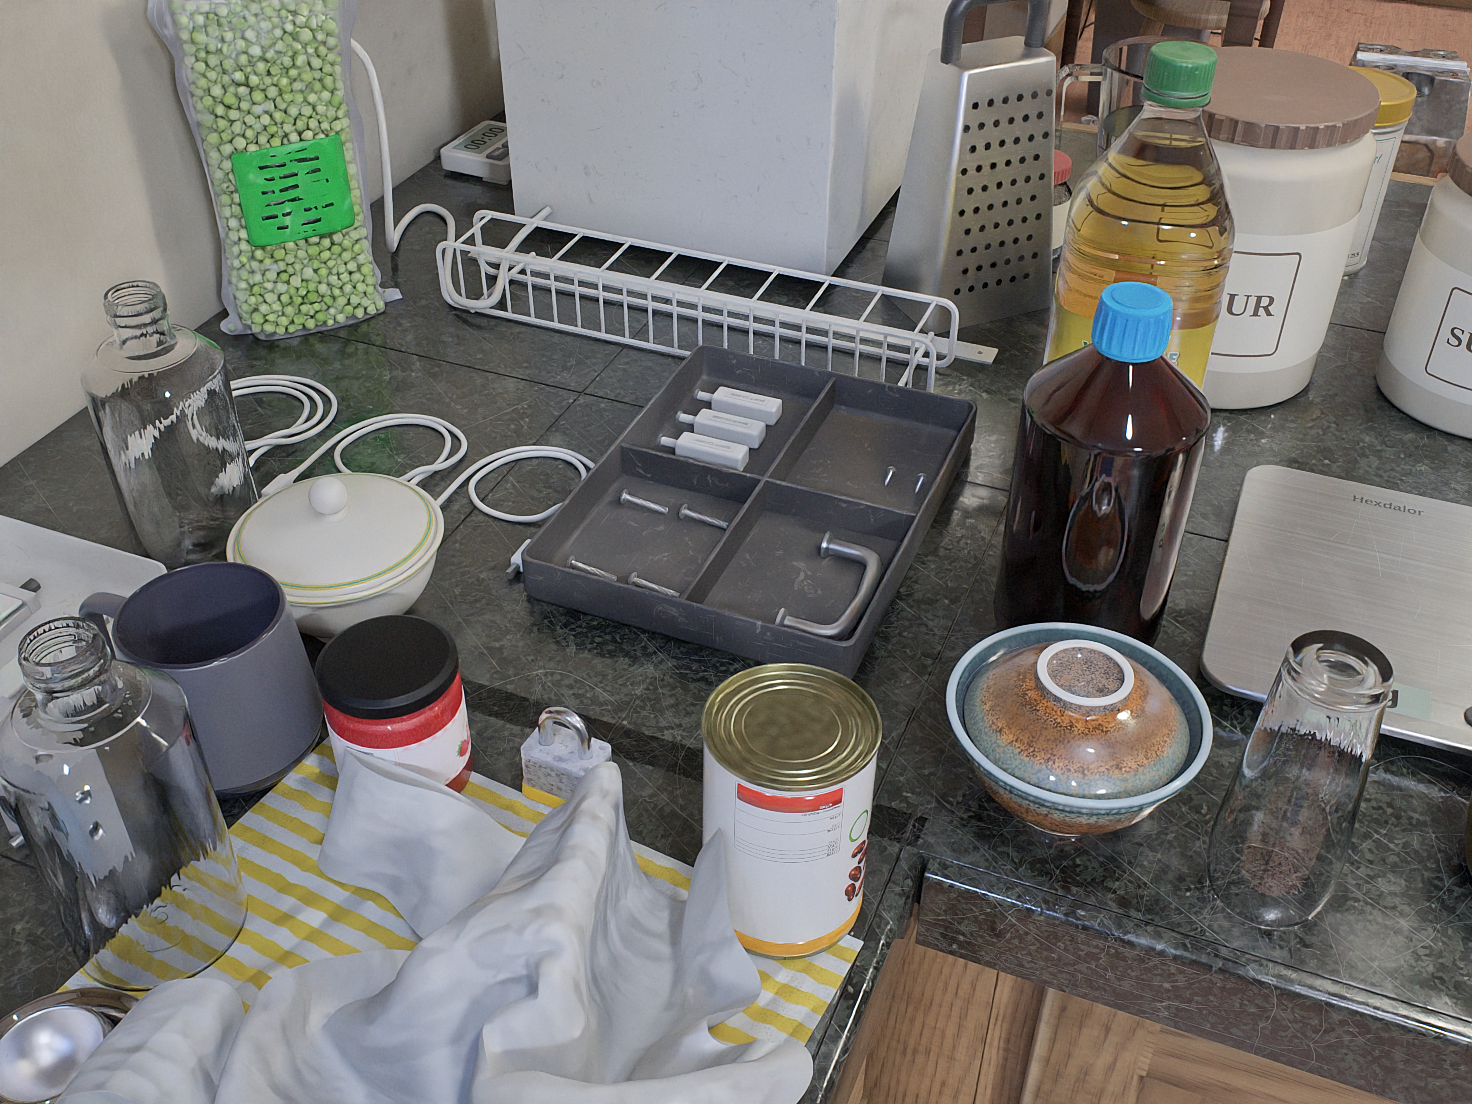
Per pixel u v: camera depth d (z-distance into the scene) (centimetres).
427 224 123.0
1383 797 73.1
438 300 112.7
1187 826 71.6
